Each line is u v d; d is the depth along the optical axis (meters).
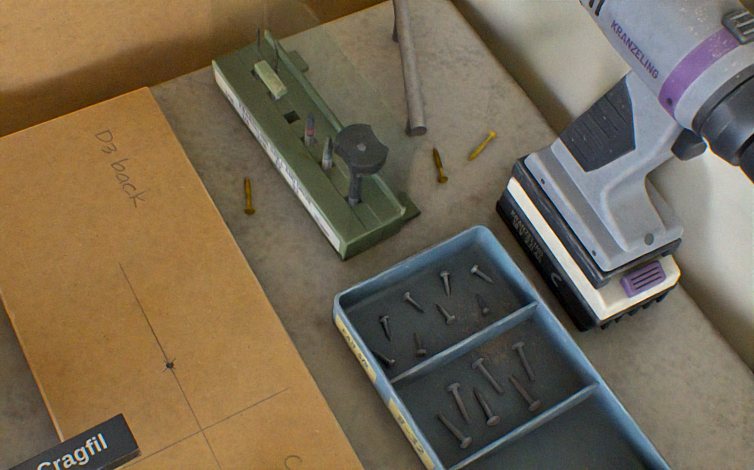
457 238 0.627
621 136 0.534
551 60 0.731
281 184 0.670
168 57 0.749
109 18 0.682
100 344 0.575
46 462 0.503
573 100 0.727
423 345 0.612
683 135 0.502
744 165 0.451
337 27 0.751
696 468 0.591
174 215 0.626
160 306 0.592
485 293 0.636
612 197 0.581
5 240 0.605
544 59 0.739
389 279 0.620
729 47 0.444
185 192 0.636
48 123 0.654
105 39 0.697
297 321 0.616
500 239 0.664
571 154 0.590
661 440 0.599
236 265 0.612
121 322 0.584
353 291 0.602
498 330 0.609
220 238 0.621
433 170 0.689
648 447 0.567
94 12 0.670
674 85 0.460
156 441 0.548
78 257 0.604
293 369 0.579
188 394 0.564
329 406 0.589
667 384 0.619
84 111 0.662
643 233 0.583
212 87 0.708
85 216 0.619
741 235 0.622
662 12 0.461
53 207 0.620
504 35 0.775
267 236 0.647
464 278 0.640
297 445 0.555
